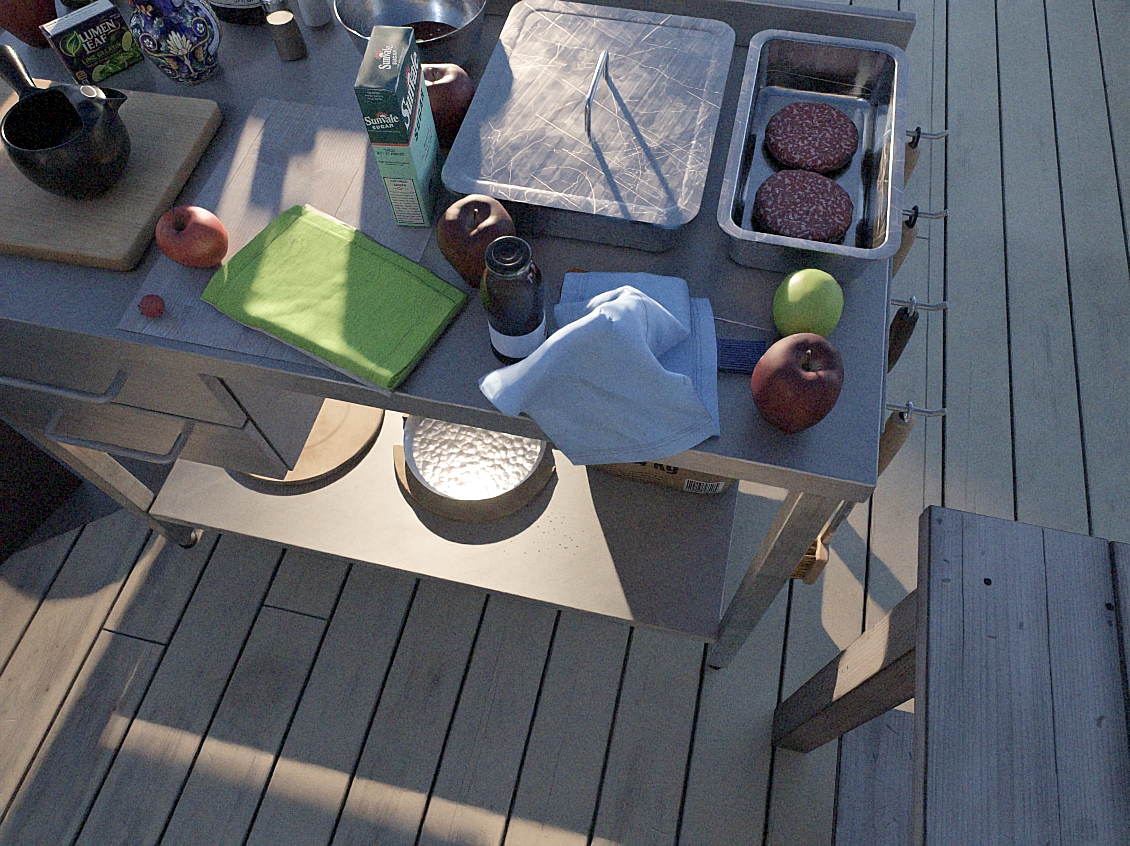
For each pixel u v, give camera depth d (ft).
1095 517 5.298
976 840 1.941
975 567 2.276
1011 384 5.844
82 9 3.099
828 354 2.190
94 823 4.527
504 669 4.899
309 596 5.152
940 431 5.640
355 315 2.569
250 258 2.697
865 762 3.935
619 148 2.689
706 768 4.599
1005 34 7.757
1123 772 2.008
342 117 3.109
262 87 3.212
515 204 2.588
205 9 2.953
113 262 2.709
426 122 2.639
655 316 2.231
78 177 2.675
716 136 3.018
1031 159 6.925
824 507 2.631
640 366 2.135
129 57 3.264
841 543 5.250
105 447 3.325
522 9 3.066
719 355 2.489
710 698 4.788
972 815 1.968
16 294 2.715
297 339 2.513
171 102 3.071
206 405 3.021
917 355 5.955
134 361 2.824
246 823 4.510
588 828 4.461
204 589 5.187
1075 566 2.271
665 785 4.560
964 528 2.335
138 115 3.038
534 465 4.770
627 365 2.147
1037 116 7.186
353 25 3.140
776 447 2.367
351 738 4.723
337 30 3.382
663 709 4.762
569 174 2.635
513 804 4.617
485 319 2.620
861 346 2.536
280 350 2.572
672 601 4.414
